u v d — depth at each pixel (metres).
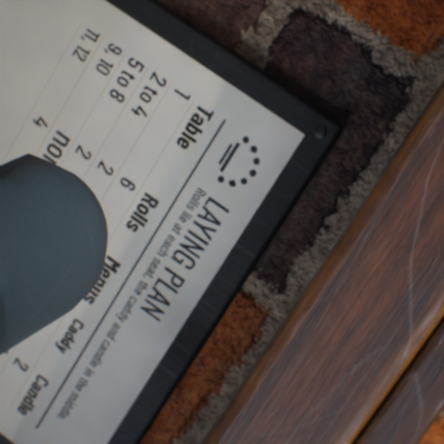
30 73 0.506
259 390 0.254
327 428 0.252
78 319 0.515
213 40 0.486
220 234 0.494
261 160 0.486
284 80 0.489
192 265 0.499
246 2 0.488
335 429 0.251
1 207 0.093
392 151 0.481
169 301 0.504
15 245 0.092
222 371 0.512
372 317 0.246
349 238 0.246
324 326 0.249
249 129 0.485
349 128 0.485
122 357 0.512
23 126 0.510
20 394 0.527
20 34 0.505
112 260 0.508
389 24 0.475
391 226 0.243
